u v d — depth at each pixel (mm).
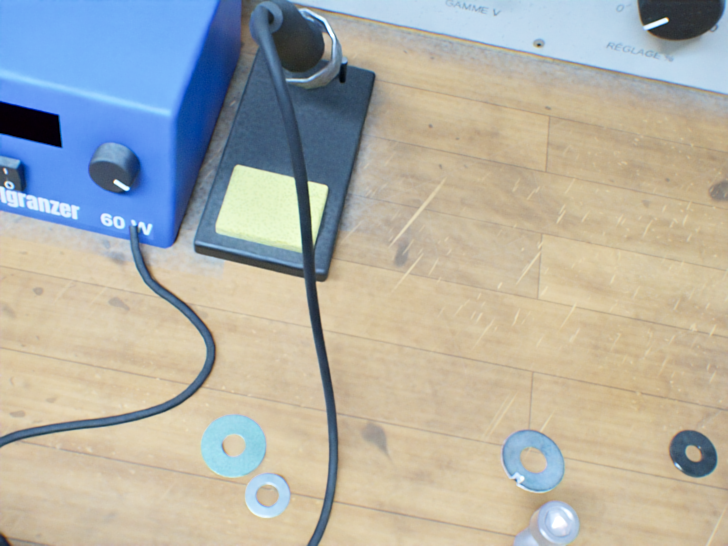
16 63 391
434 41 544
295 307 447
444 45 543
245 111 486
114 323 431
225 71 483
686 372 457
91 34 404
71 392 412
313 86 436
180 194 439
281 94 258
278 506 397
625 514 417
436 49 541
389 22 543
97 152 402
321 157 478
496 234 483
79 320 429
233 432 411
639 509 419
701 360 462
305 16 414
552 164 510
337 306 450
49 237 448
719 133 537
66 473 394
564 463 423
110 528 385
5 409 404
